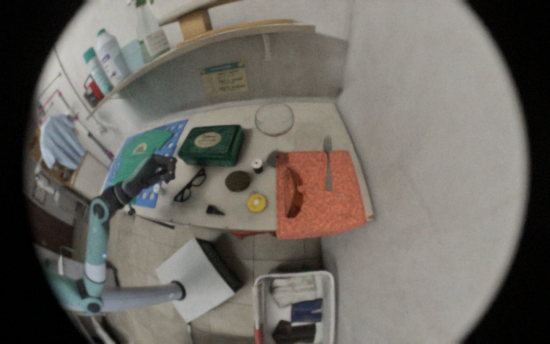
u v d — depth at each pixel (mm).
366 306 280
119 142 764
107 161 984
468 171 79
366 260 368
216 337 586
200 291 623
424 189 181
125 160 517
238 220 371
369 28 225
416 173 205
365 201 370
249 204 379
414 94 176
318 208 371
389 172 301
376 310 224
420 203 189
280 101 645
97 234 142
